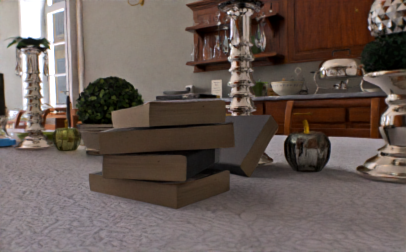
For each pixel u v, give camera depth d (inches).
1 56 230.53
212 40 139.67
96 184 19.27
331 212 14.72
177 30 149.72
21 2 208.32
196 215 14.69
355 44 110.46
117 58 170.75
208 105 18.43
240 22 27.36
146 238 12.13
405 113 20.86
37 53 43.72
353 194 17.72
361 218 13.84
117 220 14.22
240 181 21.54
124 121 20.25
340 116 93.49
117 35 169.95
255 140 23.06
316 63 118.01
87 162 31.20
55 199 17.91
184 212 15.16
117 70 171.17
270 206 15.83
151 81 159.34
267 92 128.34
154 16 156.41
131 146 16.86
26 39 42.57
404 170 20.16
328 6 114.43
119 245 11.54
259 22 126.60
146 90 161.31
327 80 105.90
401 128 20.89
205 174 18.03
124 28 167.10
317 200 16.70
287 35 122.43
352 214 14.39
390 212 14.55
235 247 11.17
